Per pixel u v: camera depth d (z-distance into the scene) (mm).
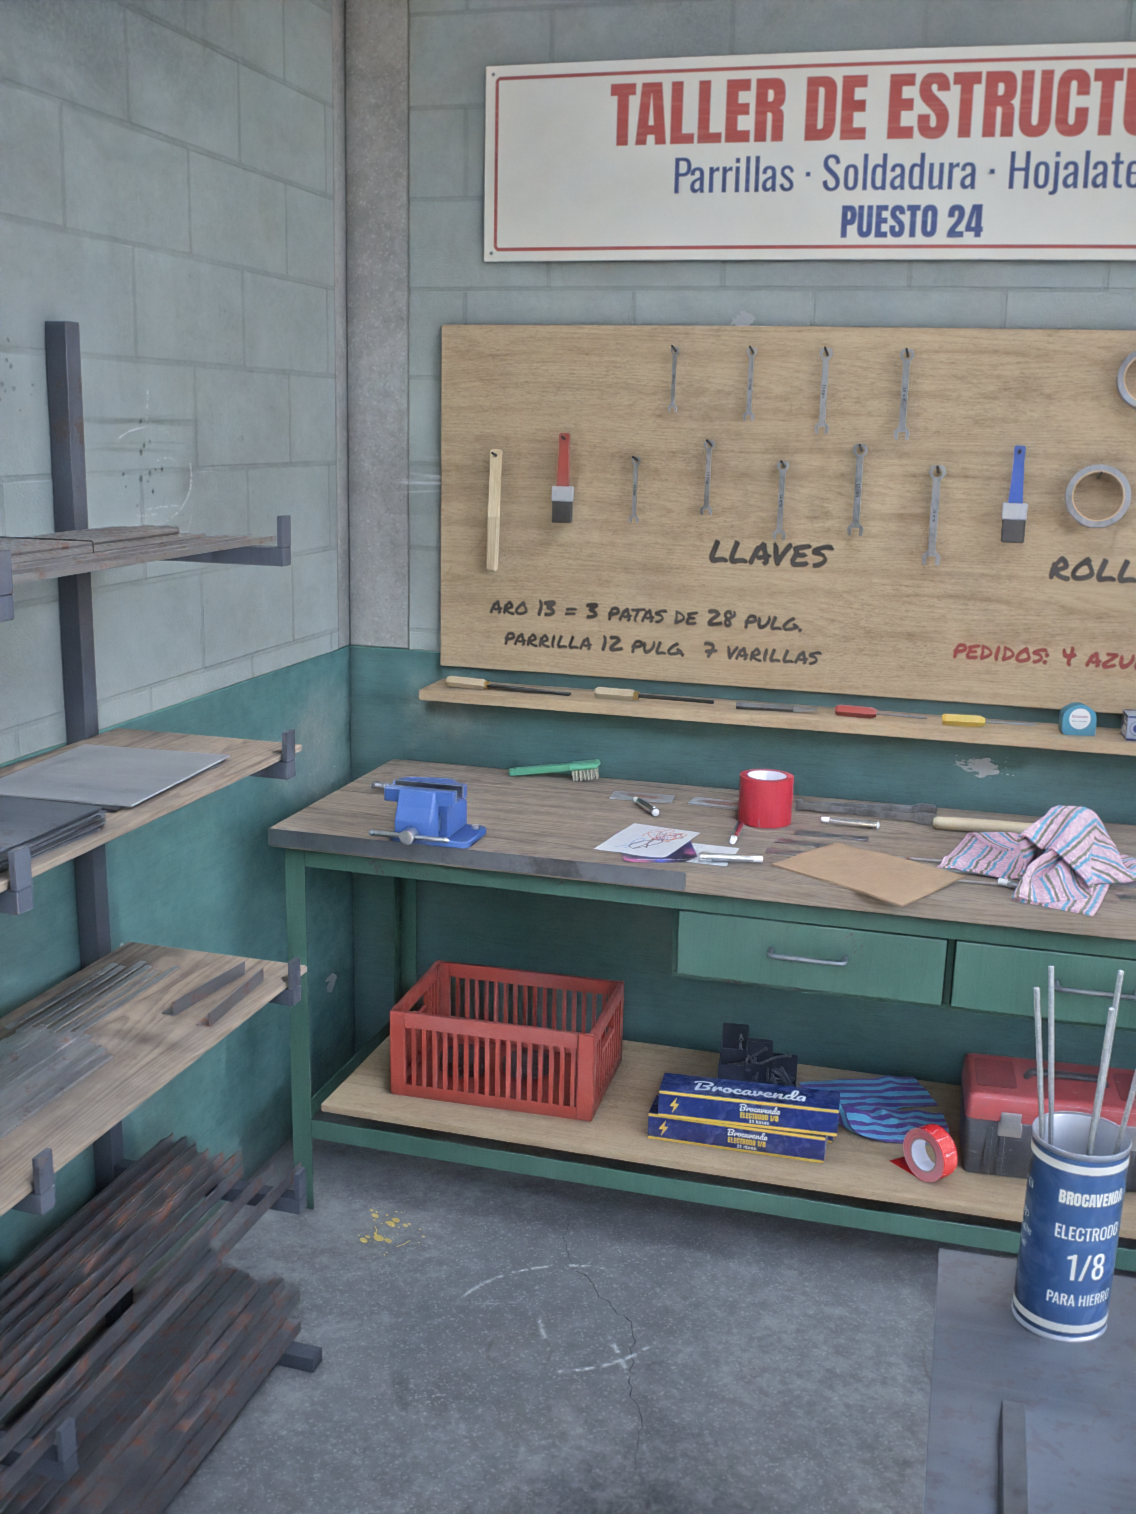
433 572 3421
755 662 3233
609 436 3214
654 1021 3512
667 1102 2937
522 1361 2619
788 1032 3422
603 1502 2271
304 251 3116
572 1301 2805
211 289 2756
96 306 2402
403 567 3439
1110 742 2923
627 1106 3116
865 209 2970
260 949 3194
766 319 3085
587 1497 2282
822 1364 2626
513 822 2982
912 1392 2551
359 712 3553
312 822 2948
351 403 3387
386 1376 2567
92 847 1830
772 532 3160
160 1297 2565
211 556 2278
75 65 2284
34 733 2339
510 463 3291
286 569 3165
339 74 3201
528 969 3576
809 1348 2672
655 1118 2962
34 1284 2215
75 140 2303
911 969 2626
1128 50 2771
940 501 3048
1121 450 2927
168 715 2739
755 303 3084
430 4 3136
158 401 2612
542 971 3567
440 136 3194
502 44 3113
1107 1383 1291
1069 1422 1238
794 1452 2393
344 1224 3057
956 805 3196
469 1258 2943
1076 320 2915
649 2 3010
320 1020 3540
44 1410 1932
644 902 2744
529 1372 2588
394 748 3548
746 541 3180
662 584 3253
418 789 2738
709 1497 2287
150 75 2490
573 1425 2450
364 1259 2930
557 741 3426
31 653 2314
